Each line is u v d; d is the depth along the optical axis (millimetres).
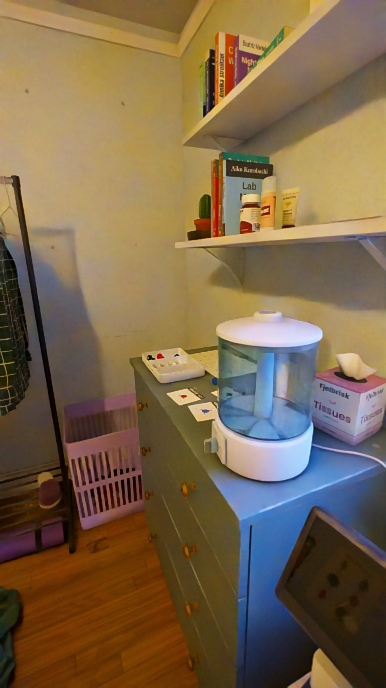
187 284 1763
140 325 1731
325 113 764
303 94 767
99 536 1405
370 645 180
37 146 1341
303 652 674
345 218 749
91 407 1691
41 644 1035
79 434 1700
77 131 1384
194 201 1534
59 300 1534
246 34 1004
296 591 218
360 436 638
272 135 951
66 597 1177
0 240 1240
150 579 1236
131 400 1775
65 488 1493
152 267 1674
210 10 1183
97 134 1417
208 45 1228
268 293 1071
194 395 876
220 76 896
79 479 1370
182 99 1513
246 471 539
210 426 718
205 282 1536
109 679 946
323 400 673
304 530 230
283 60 630
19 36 1228
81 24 1277
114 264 1592
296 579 221
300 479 544
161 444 933
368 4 491
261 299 1114
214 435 597
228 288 1328
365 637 183
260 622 578
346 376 673
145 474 1272
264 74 678
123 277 1627
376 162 661
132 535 1432
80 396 1701
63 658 998
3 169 1315
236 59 862
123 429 1857
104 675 955
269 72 671
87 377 1689
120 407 1758
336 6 494
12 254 1407
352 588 196
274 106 827
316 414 695
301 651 669
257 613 567
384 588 184
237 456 541
